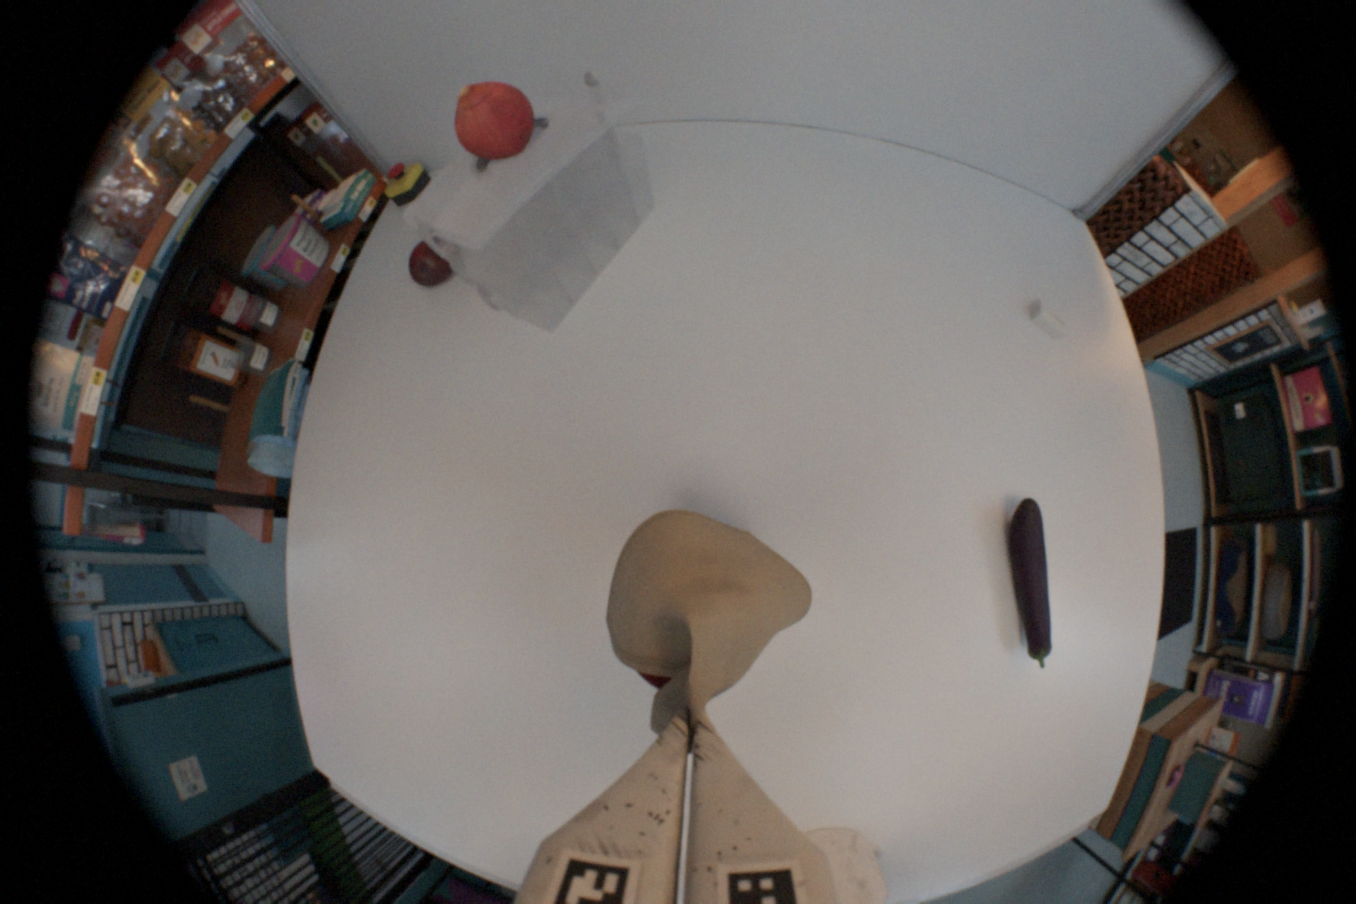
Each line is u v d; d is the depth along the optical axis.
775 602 0.157
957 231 0.400
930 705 0.282
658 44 0.327
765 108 0.435
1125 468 0.307
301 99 0.350
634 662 0.127
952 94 0.311
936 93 0.321
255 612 1.230
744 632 0.125
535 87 0.383
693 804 0.063
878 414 0.353
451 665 0.323
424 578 0.346
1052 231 0.399
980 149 0.389
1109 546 0.288
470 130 0.183
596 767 0.292
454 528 0.356
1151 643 0.234
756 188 0.426
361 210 0.534
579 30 0.292
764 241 0.405
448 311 0.419
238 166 0.309
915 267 0.388
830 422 0.354
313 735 0.292
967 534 0.319
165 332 0.258
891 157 0.437
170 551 0.979
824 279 0.389
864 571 0.322
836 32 0.274
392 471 0.376
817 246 0.400
